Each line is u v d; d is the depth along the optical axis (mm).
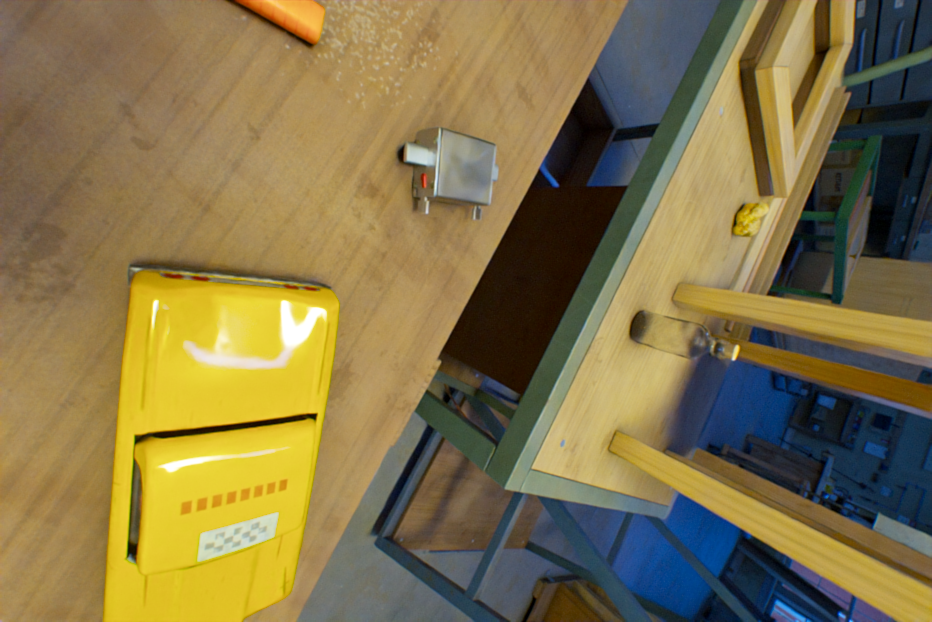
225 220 200
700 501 384
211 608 199
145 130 173
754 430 5410
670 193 414
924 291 2140
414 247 278
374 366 280
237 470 170
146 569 156
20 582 182
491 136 300
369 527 1254
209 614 199
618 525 2758
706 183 470
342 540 1195
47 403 173
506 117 305
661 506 670
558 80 332
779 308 401
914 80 2435
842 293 2132
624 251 381
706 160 454
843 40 591
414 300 289
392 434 306
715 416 3815
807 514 1280
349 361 266
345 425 276
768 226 654
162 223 184
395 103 244
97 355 180
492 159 268
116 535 164
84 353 177
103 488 194
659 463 421
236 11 184
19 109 149
